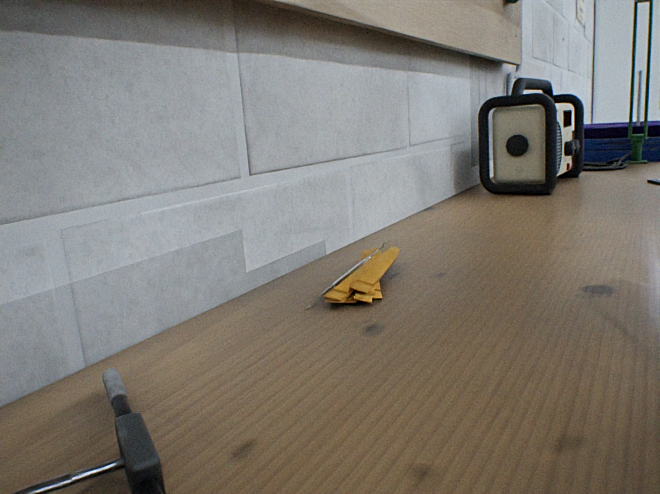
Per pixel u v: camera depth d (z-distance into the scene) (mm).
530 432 256
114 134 384
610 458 232
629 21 3031
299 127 581
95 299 377
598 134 1567
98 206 377
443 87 965
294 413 289
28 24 326
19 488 239
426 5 768
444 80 968
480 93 1169
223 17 474
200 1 448
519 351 343
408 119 840
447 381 311
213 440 268
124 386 333
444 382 310
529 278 489
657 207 771
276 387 319
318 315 434
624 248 566
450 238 669
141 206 409
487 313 412
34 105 332
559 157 1026
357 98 690
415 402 291
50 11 337
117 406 279
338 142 655
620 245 580
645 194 886
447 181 1012
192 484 235
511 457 238
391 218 800
